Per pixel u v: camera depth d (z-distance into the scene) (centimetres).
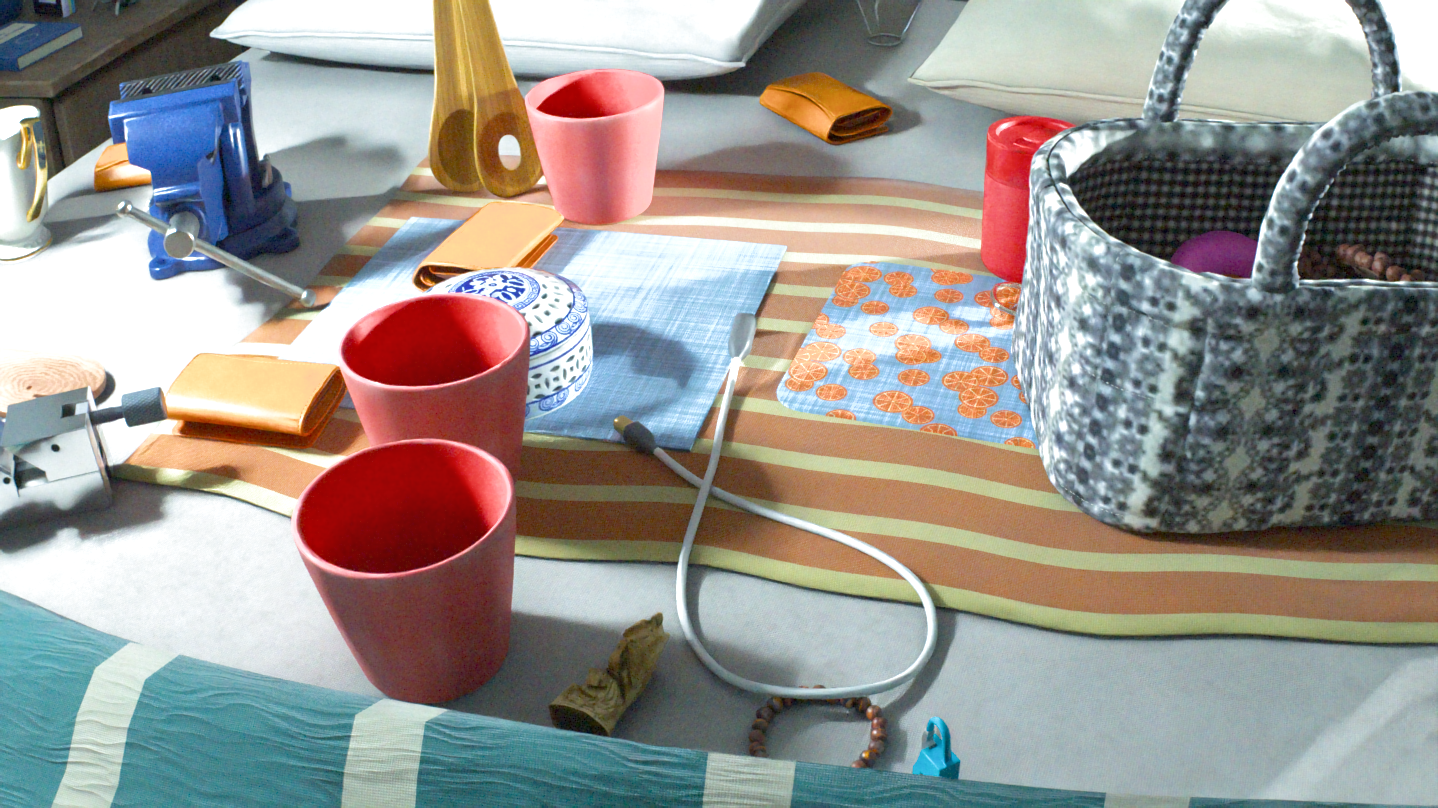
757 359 93.8
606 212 110.4
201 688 63.5
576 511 80.7
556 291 90.1
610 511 80.6
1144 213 90.3
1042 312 80.2
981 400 88.4
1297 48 111.3
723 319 97.8
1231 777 61.6
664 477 83.2
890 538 77.6
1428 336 68.3
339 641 72.2
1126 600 72.2
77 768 62.0
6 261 112.2
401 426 75.8
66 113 159.6
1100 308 72.8
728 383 90.1
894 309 98.3
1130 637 70.3
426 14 134.7
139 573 77.0
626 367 93.1
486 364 83.8
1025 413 87.0
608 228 110.8
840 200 113.4
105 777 61.6
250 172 113.5
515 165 121.8
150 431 89.6
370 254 108.8
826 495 81.2
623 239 108.6
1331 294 67.2
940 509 79.6
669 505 80.9
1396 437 71.7
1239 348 69.1
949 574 74.8
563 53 131.3
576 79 113.4
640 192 110.9
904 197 113.5
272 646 71.8
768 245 106.8
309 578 76.6
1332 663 67.3
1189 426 72.1
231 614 74.0
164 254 109.0
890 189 114.8
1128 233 91.3
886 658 70.1
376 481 70.5
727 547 77.5
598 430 87.1
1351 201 89.3
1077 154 83.5
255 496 82.7
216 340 99.3
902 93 133.4
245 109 111.7
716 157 122.0
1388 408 70.9
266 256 110.1
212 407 86.7
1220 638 69.7
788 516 78.8
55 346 99.8
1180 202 89.9
